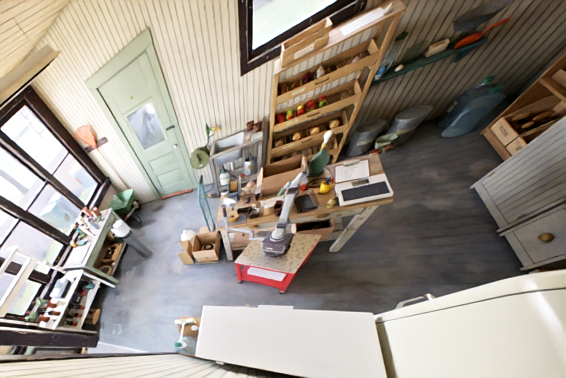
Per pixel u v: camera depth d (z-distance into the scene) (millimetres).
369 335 992
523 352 484
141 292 3027
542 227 1280
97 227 2930
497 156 1750
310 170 1594
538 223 1299
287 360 1102
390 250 1788
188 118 2534
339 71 1709
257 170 2885
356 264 1861
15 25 1249
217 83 2153
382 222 1928
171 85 2229
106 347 2827
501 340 528
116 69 2150
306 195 1569
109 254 3516
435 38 1662
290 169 1657
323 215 1506
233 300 2265
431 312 741
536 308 473
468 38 1578
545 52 1651
